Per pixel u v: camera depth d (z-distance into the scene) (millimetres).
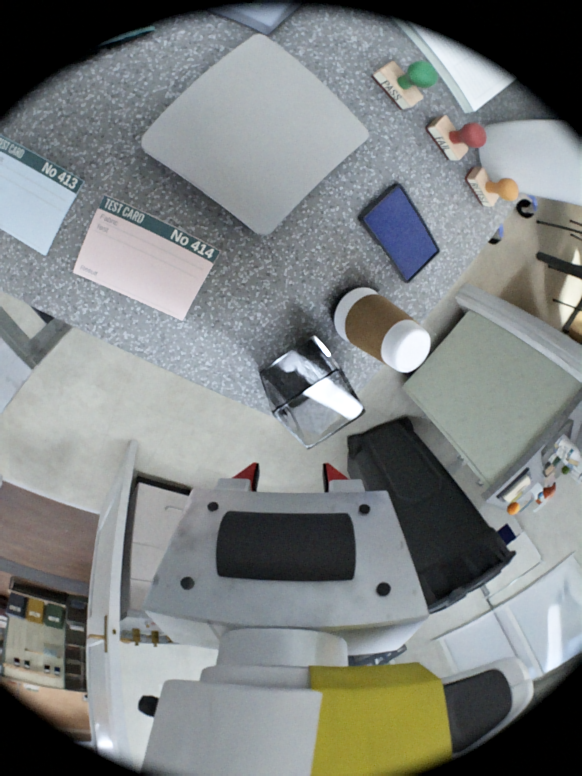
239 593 92
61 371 1048
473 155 195
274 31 98
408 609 80
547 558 1430
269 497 145
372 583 93
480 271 1243
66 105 99
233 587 95
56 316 217
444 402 1242
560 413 751
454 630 1742
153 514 1374
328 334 313
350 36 104
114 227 187
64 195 152
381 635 81
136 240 201
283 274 258
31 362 306
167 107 134
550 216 1047
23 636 1949
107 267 206
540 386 855
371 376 369
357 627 77
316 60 124
